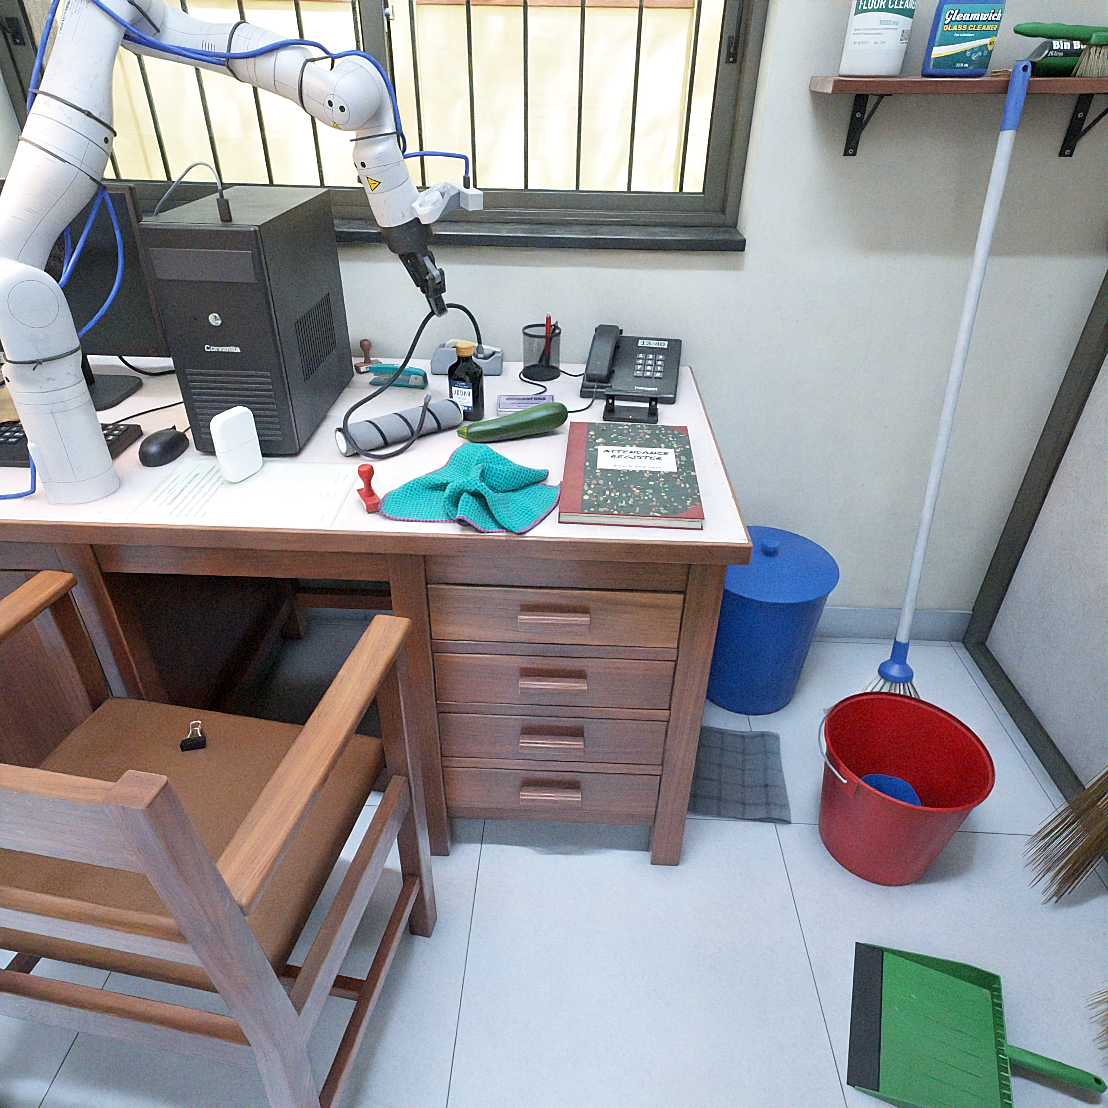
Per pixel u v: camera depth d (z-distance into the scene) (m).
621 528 1.110
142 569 1.176
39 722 1.369
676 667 1.236
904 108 1.451
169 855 0.583
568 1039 1.243
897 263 1.597
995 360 1.697
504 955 1.355
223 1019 0.865
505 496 1.131
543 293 1.654
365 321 1.702
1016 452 1.812
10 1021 1.263
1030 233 1.558
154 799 0.555
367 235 1.582
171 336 1.178
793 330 1.677
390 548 1.101
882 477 1.859
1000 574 1.928
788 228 1.568
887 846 1.403
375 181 1.113
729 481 1.240
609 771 1.373
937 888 1.480
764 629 1.691
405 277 1.648
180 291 1.141
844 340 1.685
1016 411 1.758
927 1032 1.260
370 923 1.402
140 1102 1.168
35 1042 1.237
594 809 1.429
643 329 1.688
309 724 0.883
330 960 0.938
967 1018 1.281
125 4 0.998
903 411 1.767
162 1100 1.170
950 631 2.087
